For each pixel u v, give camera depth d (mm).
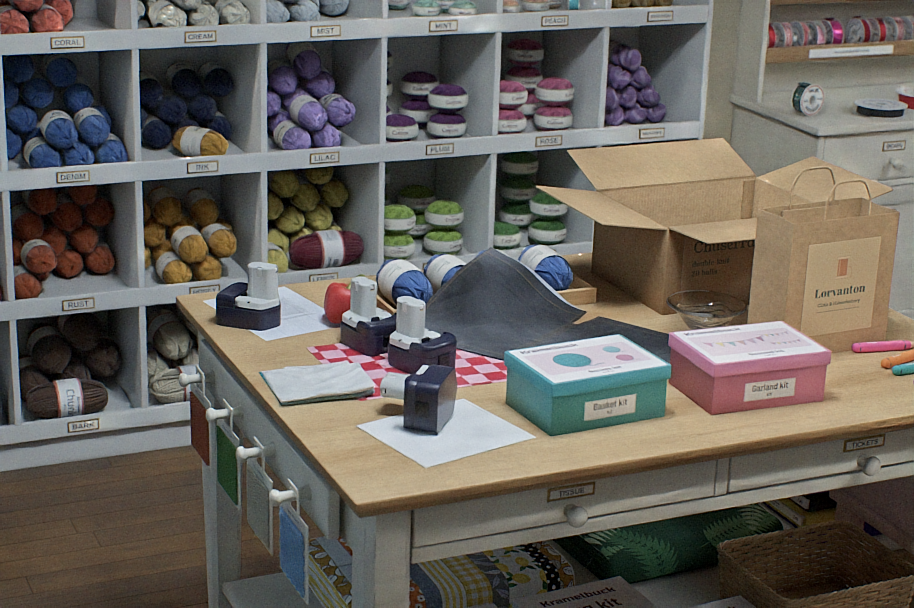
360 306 2885
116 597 3648
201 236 4333
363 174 4467
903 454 2763
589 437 2567
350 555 3174
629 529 3339
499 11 4359
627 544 3277
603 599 2862
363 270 4427
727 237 2966
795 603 2966
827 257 2871
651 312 3115
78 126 4080
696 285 3110
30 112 4157
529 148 4515
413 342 2763
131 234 4204
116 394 4461
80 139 4107
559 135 4538
